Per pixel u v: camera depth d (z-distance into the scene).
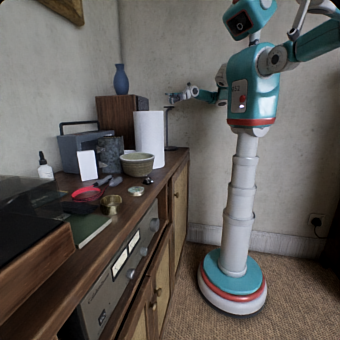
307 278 1.149
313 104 1.032
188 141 1.284
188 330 0.884
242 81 0.712
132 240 0.494
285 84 1.037
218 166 1.284
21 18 0.583
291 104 1.059
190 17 1.053
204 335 0.863
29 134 0.642
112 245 0.321
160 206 0.784
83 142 0.683
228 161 1.256
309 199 1.196
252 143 0.795
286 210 1.257
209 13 1.024
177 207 0.959
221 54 1.071
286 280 1.139
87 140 0.705
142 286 0.510
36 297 0.224
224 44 1.052
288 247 1.315
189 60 1.124
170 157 0.955
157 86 1.221
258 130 0.752
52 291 0.231
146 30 1.132
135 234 0.506
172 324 0.912
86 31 0.880
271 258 1.317
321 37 0.458
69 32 0.781
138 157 0.724
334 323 0.886
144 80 1.230
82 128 0.902
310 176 1.152
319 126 1.057
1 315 0.174
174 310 0.978
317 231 1.247
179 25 1.079
